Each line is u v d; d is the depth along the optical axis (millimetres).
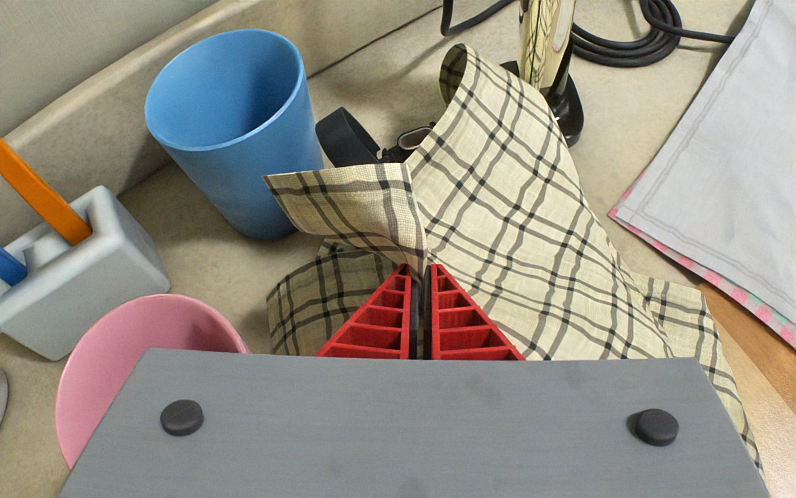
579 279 216
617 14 348
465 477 66
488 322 133
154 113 233
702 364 218
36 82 249
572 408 76
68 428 164
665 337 222
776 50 300
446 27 298
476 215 229
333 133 197
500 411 76
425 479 66
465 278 196
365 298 241
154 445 70
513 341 172
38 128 250
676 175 275
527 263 220
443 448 70
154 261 266
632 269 257
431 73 336
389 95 330
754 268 238
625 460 66
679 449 67
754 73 299
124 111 276
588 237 235
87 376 179
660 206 267
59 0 228
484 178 231
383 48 352
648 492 61
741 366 222
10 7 213
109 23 254
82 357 176
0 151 184
